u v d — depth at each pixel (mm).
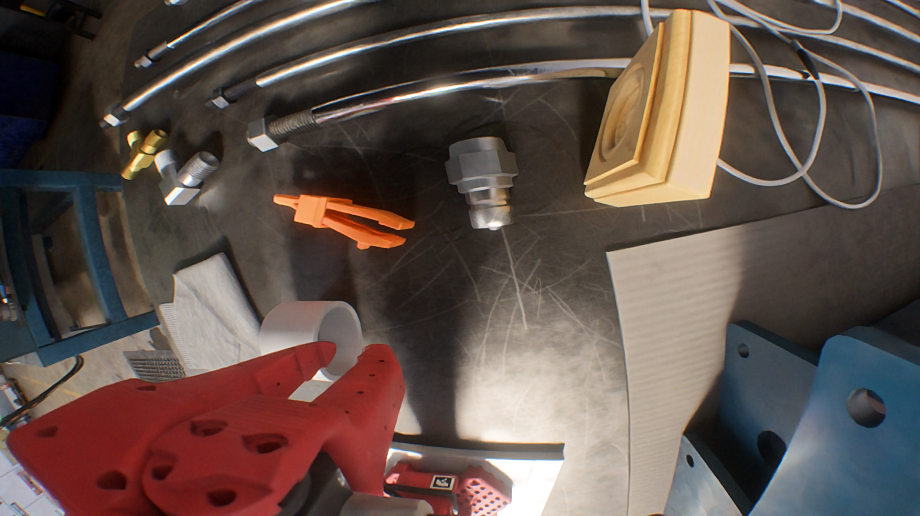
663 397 186
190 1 160
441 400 204
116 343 1452
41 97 957
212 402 56
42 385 2122
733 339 165
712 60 72
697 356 178
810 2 100
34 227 980
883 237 143
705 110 77
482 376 198
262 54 169
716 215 164
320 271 194
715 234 163
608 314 182
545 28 152
